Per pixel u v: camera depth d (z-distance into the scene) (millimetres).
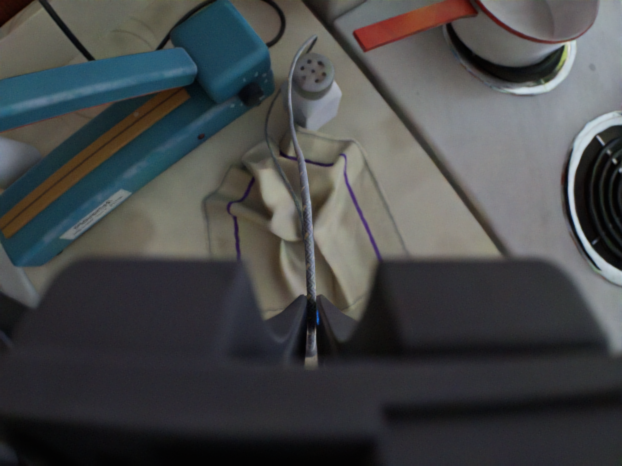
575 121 438
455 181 436
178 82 315
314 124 392
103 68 264
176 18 426
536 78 440
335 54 427
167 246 404
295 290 384
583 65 445
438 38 441
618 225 419
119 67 273
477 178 428
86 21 384
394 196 415
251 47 321
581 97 441
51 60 396
